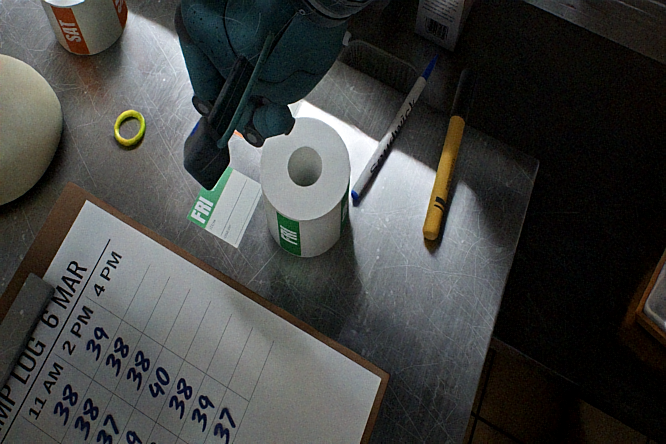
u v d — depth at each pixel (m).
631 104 1.161
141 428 0.456
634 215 1.078
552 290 1.029
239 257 0.508
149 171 0.537
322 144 0.484
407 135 0.550
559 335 1.002
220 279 0.498
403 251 0.510
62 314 0.488
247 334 0.482
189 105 0.562
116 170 0.538
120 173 0.537
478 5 1.246
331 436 0.454
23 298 0.485
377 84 0.570
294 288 0.499
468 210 0.523
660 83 1.178
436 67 1.192
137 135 0.545
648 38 0.465
